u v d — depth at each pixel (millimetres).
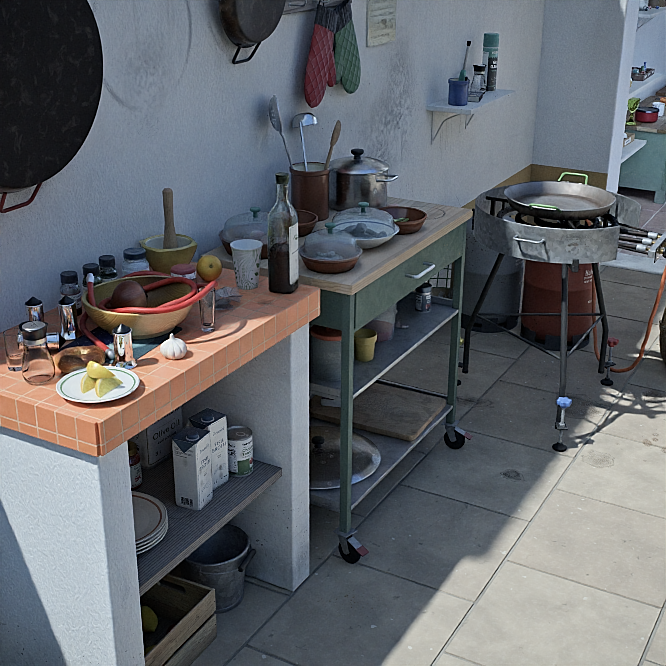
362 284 2678
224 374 2263
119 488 2049
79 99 2259
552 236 3366
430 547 3044
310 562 2971
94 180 2475
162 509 2431
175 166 2741
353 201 3200
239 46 2826
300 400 2654
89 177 2458
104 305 2312
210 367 2208
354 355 3034
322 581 2889
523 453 3562
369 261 2798
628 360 4291
